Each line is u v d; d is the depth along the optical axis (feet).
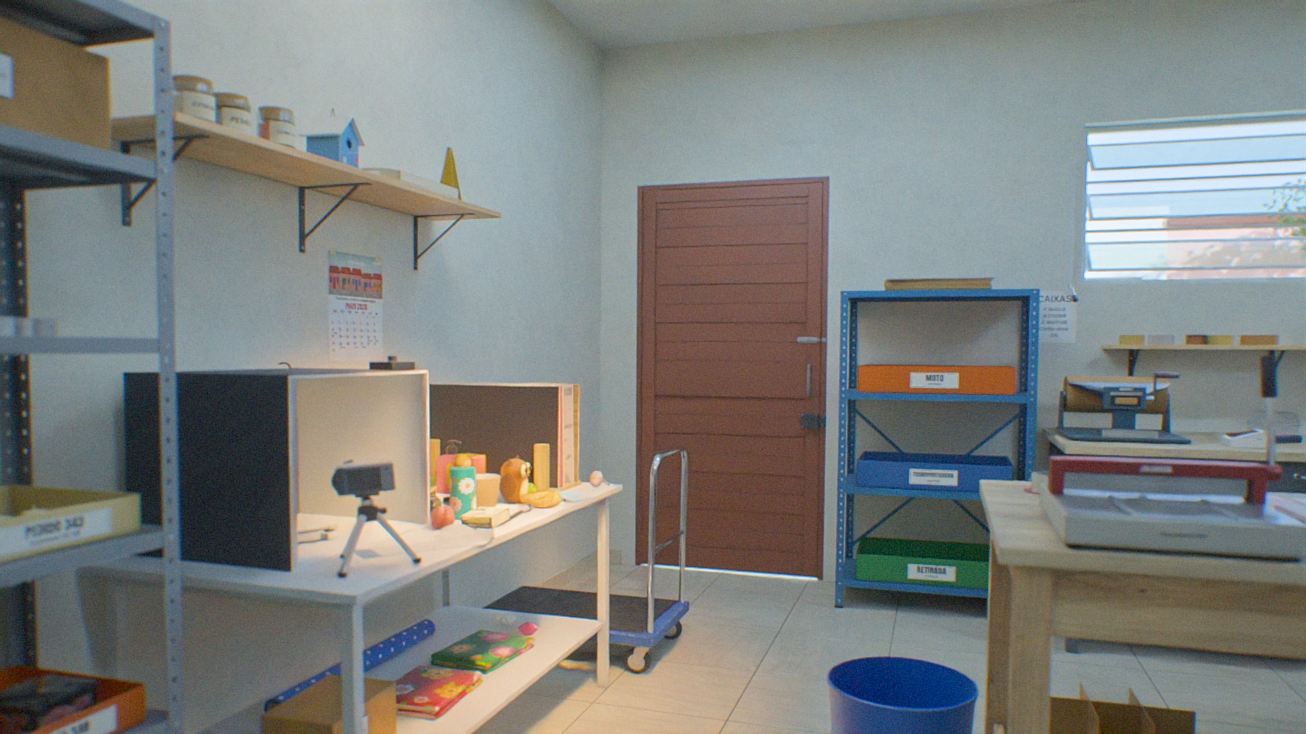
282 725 6.252
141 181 5.295
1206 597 4.989
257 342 7.785
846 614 12.806
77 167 5.273
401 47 9.747
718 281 15.041
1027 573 5.232
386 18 9.470
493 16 11.713
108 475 6.391
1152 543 5.055
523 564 12.931
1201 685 10.079
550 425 9.385
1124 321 13.188
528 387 9.453
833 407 14.530
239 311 7.574
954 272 13.880
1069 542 5.187
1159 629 5.068
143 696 5.229
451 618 10.020
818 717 9.183
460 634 9.459
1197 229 13.101
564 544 14.344
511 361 12.448
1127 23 13.005
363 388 7.719
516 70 12.383
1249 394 12.739
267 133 7.072
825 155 14.395
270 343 7.938
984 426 13.844
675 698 9.675
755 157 14.737
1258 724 9.027
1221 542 4.950
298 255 8.262
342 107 8.814
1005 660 7.696
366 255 9.248
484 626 9.743
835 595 13.122
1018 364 13.657
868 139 14.182
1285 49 12.429
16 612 5.705
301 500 7.967
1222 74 12.670
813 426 14.555
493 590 12.065
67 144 4.600
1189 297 12.917
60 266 6.007
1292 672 10.504
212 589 5.952
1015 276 13.616
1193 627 5.015
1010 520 6.065
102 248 6.308
